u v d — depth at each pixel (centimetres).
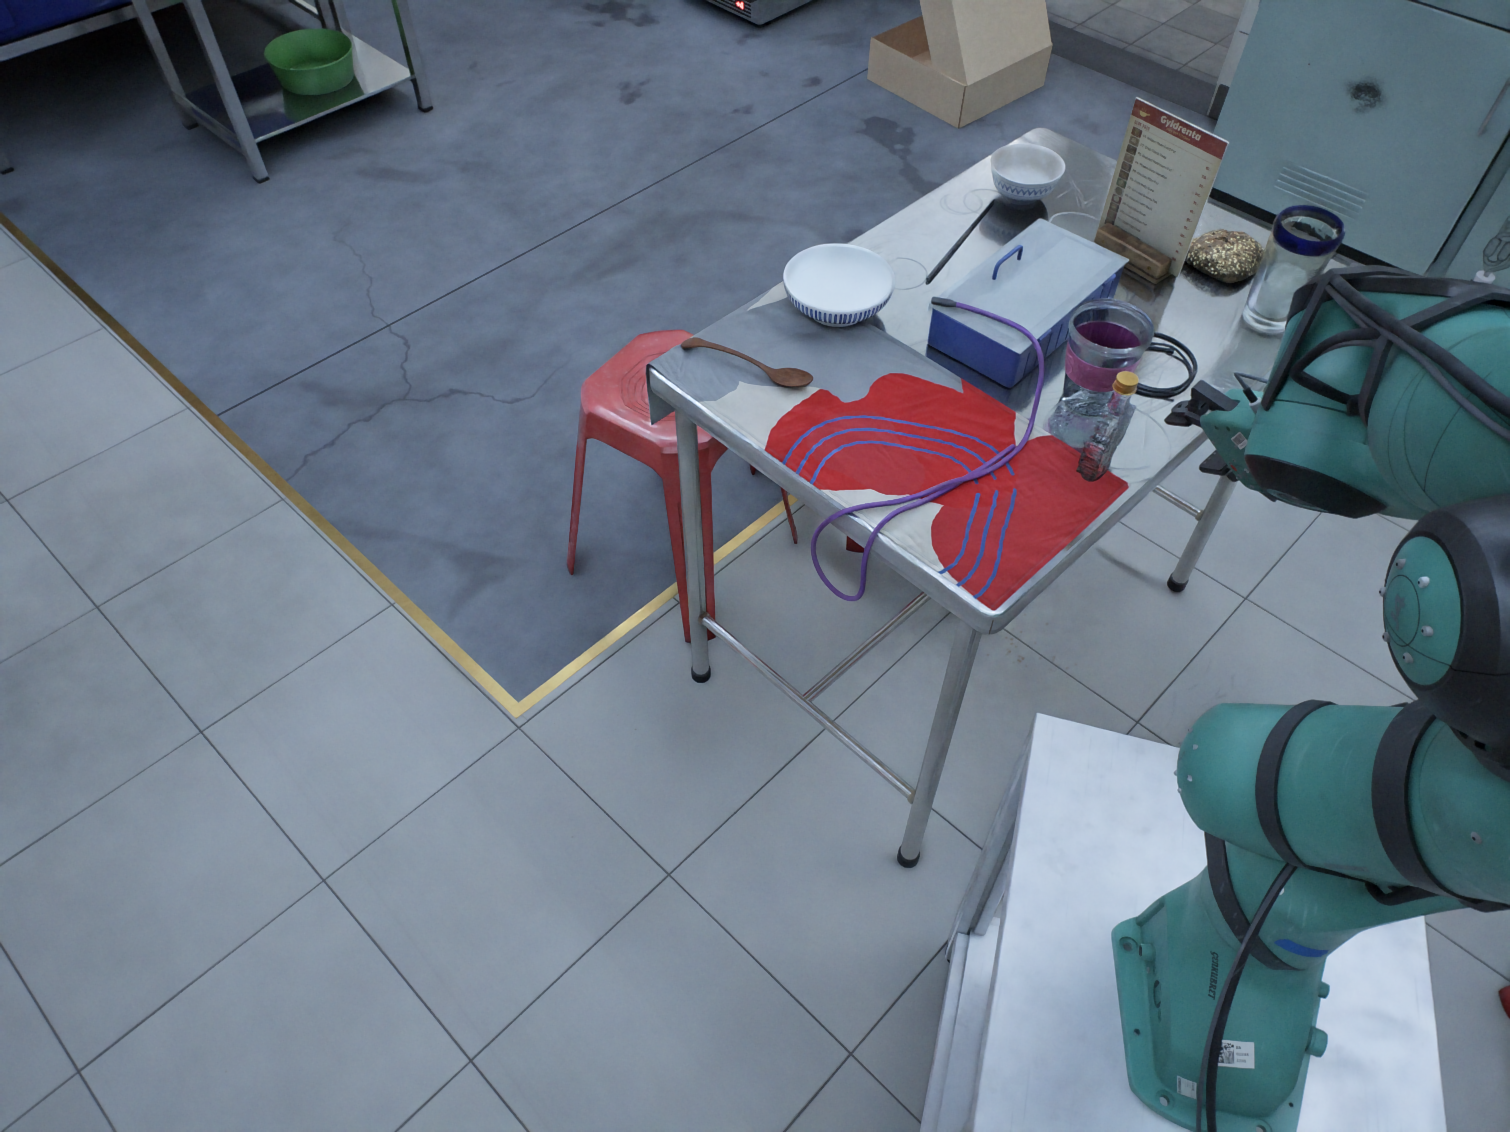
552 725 198.8
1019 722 200.3
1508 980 172.6
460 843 184.3
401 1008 167.6
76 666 205.9
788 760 194.8
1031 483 134.9
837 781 192.3
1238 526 230.9
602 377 191.2
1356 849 68.1
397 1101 159.5
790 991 169.6
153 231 291.9
